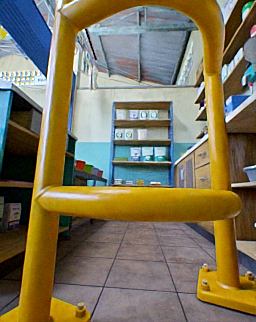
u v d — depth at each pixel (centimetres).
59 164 51.4
